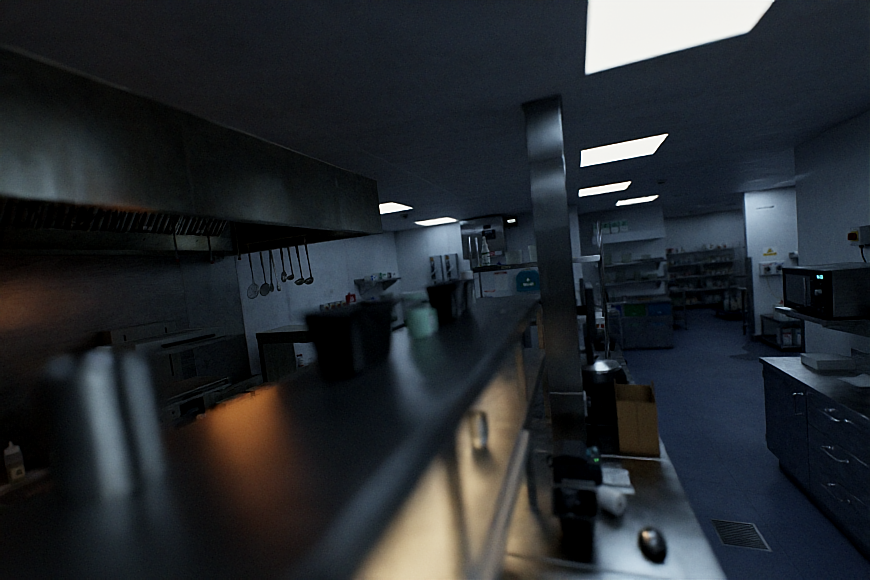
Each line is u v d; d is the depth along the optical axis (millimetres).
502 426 1256
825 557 2148
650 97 1876
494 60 1376
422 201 4061
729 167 3999
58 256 2322
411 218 5286
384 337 935
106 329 2534
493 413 1372
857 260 2690
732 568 2141
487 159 2678
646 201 6271
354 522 344
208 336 2586
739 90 1908
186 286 3074
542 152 1778
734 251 10300
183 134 1493
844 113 2497
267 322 3843
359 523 353
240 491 409
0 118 1011
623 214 7092
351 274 5339
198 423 638
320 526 337
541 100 1745
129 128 1308
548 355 1864
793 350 5897
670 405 4378
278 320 3985
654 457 1742
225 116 1589
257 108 1549
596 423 2148
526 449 1138
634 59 1484
